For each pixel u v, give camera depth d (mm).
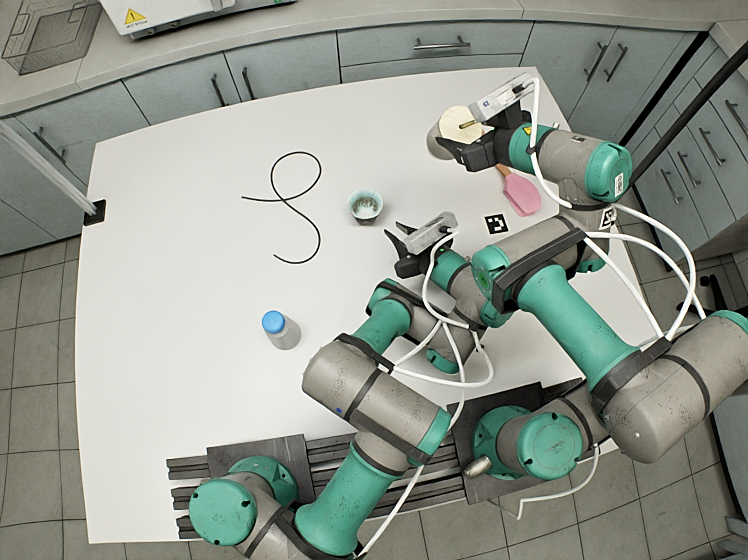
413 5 974
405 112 967
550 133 425
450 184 895
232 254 835
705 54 1122
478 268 438
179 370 751
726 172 1163
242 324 784
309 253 836
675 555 1257
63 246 1714
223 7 870
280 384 746
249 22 953
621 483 1374
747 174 1076
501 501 1370
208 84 1087
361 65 1148
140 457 689
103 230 856
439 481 652
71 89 919
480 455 629
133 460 686
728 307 1626
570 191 413
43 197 1319
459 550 1308
